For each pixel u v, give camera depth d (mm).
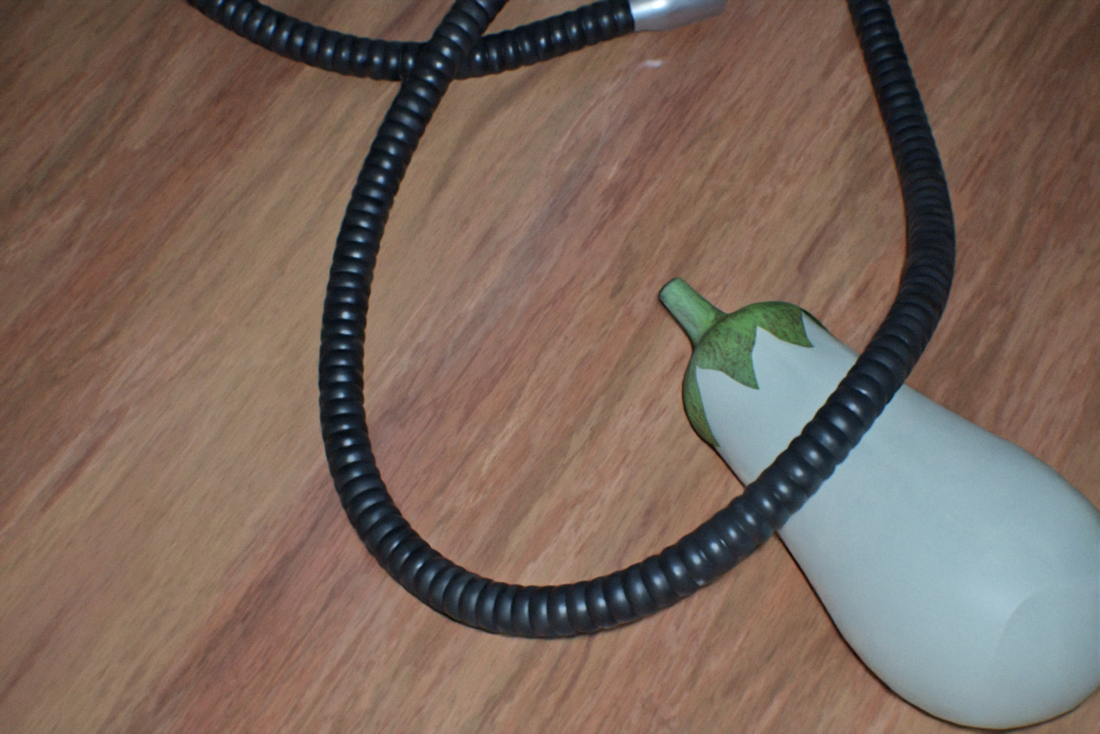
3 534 576
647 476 579
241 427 593
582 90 660
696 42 670
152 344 610
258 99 663
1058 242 620
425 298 616
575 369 600
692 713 539
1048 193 631
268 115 659
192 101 663
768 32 672
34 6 689
